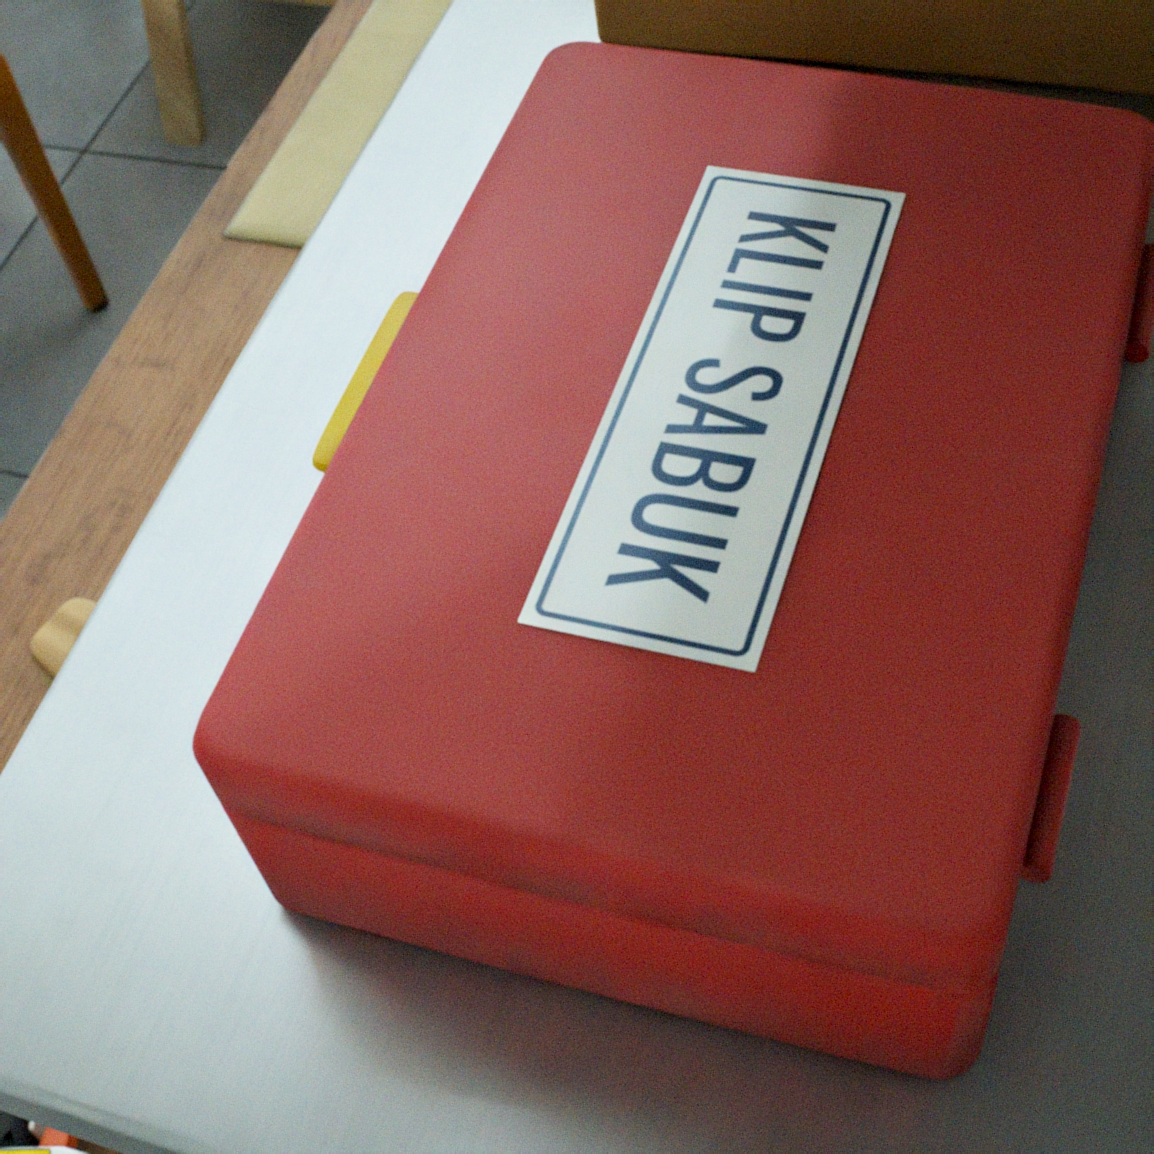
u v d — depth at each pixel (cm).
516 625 30.3
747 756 28.3
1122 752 34.3
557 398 33.3
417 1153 31.0
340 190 46.9
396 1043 32.4
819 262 34.7
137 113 265.5
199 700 37.5
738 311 34.1
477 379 33.9
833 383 32.8
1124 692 35.1
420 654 30.2
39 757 37.0
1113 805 33.6
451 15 51.0
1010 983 31.7
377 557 31.5
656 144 37.4
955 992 27.3
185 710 37.3
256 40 273.2
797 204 35.8
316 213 117.0
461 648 30.2
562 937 30.4
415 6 130.1
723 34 47.8
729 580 30.3
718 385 33.0
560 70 39.3
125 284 242.3
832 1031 30.0
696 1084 31.3
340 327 43.7
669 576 30.5
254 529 40.1
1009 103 37.0
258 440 41.7
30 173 218.2
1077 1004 31.3
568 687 29.5
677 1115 31.0
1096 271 33.8
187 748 36.8
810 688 28.9
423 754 29.0
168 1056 32.7
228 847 35.2
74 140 263.4
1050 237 34.5
